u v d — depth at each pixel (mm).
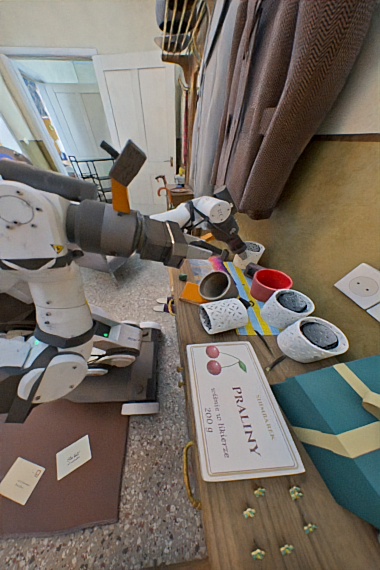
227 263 693
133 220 215
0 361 200
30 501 699
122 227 209
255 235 720
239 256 594
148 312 1466
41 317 225
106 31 1774
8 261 171
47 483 737
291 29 302
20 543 631
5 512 679
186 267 676
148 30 1792
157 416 916
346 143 348
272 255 619
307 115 336
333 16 247
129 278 1827
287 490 247
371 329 334
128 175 174
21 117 2169
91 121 3120
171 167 2617
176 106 2264
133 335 682
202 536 638
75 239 208
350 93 333
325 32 258
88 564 598
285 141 373
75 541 633
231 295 469
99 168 3726
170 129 2257
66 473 757
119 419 900
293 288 531
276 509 234
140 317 1426
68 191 201
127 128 2329
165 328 1341
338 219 378
